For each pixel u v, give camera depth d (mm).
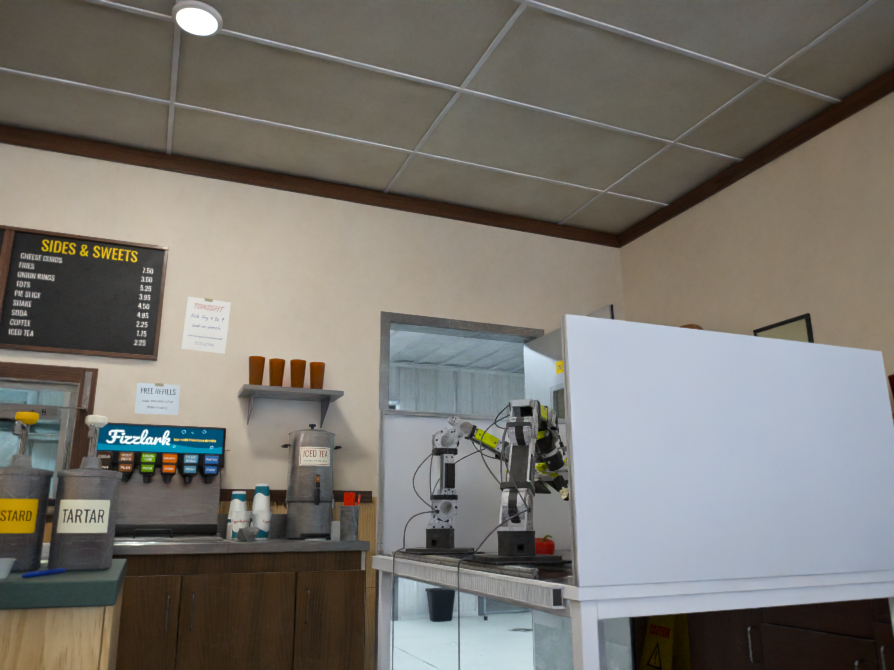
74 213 3457
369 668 3498
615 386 1522
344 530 3016
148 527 3027
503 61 2970
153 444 3165
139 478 3213
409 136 3553
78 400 3259
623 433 1500
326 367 3780
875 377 1842
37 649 1047
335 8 2653
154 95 3190
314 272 3881
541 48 2887
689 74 3057
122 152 3601
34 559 1251
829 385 1770
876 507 1731
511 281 4378
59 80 3059
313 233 3933
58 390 3277
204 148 3653
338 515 3619
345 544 2958
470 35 2807
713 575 1501
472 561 1841
